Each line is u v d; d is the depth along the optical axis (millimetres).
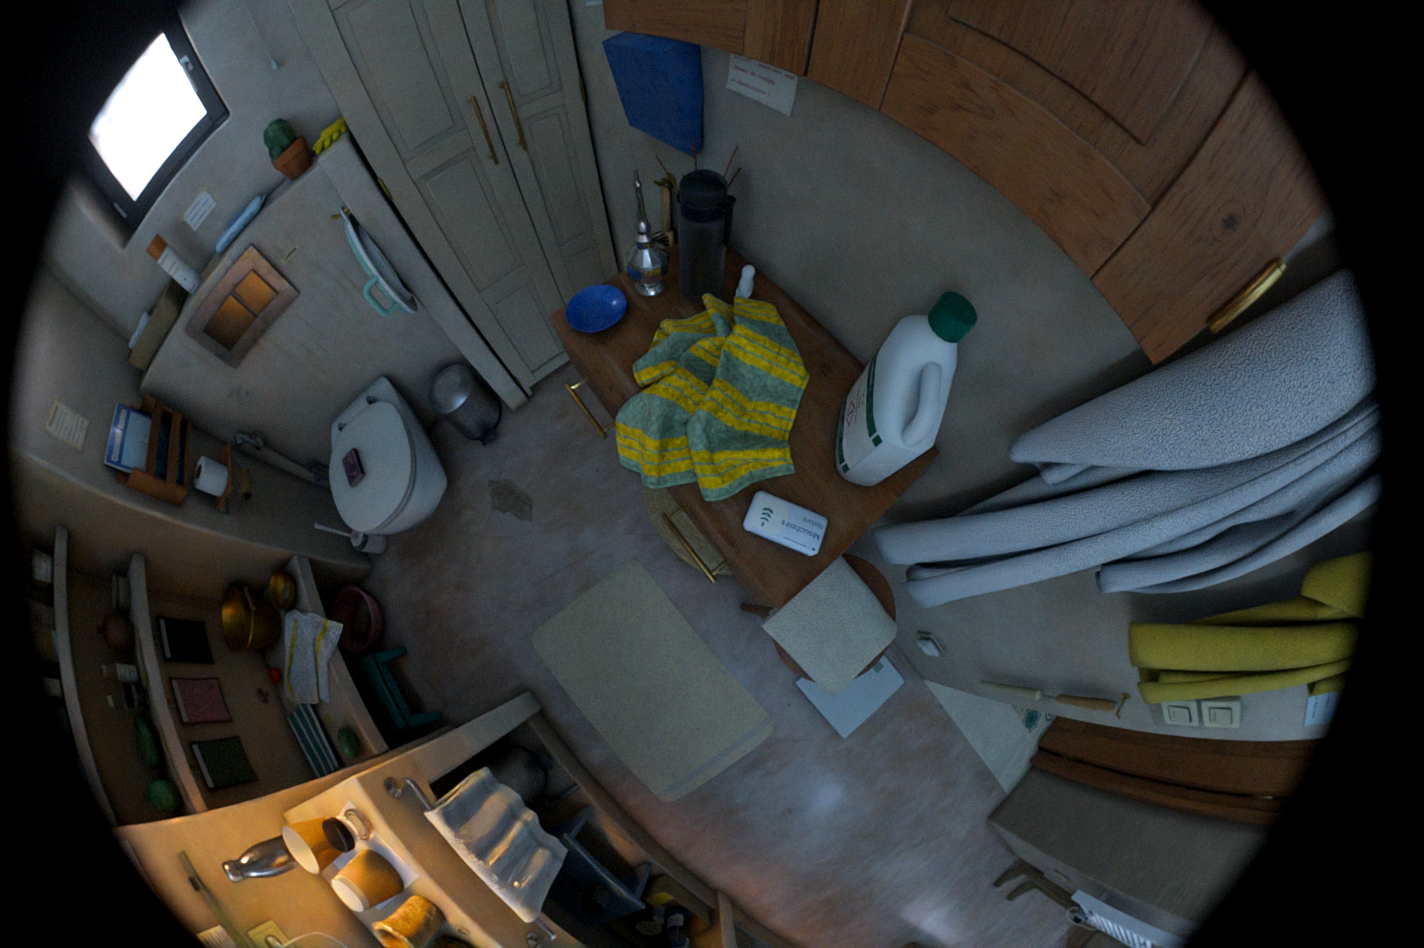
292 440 942
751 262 673
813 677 769
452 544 1329
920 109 147
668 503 825
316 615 808
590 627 1242
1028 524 356
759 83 358
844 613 804
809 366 601
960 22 83
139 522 264
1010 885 723
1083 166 92
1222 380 93
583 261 1122
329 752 634
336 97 287
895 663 1198
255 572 735
